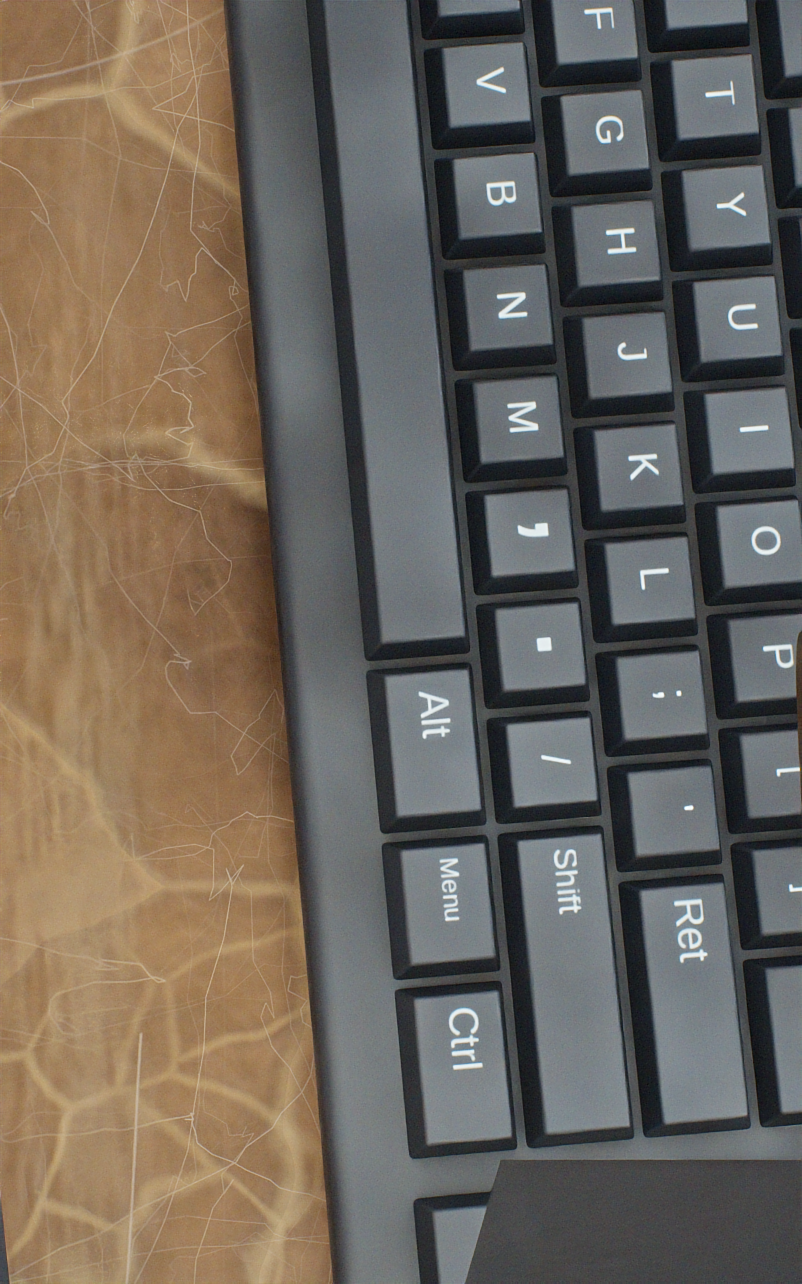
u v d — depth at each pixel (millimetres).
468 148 563
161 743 560
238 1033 554
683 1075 536
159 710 561
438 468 548
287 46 564
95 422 568
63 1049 551
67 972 553
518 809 541
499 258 561
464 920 537
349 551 551
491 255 560
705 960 539
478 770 541
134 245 573
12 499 565
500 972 543
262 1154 551
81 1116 550
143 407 569
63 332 570
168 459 568
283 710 563
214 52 579
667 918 540
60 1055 551
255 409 570
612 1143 540
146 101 577
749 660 547
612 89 567
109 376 569
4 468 565
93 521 565
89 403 568
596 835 540
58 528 564
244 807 560
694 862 546
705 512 554
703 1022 537
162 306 572
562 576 548
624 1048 538
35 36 577
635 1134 540
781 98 569
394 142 556
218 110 578
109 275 572
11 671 560
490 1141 532
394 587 544
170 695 562
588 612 553
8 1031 551
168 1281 547
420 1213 534
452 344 557
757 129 561
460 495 554
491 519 548
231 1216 549
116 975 554
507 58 559
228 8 567
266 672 563
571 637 545
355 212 554
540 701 548
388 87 557
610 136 559
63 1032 552
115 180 574
